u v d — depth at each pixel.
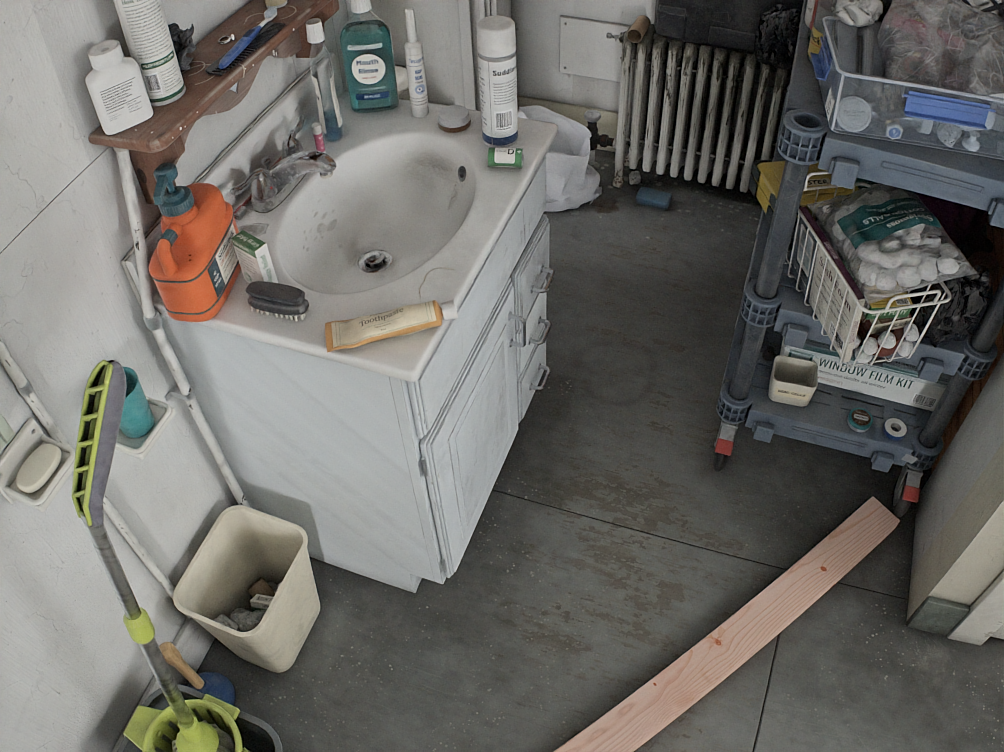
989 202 1.228
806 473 1.940
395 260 1.501
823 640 1.659
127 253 1.197
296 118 1.519
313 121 1.571
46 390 1.091
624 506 1.897
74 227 1.071
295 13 1.251
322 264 1.442
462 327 1.334
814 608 1.709
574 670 1.642
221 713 1.283
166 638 1.527
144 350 1.294
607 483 1.939
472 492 1.623
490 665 1.653
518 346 1.635
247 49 1.168
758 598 1.692
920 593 1.632
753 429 1.822
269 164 1.474
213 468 1.580
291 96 1.481
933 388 1.726
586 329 2.263
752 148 2.401
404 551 1.616
